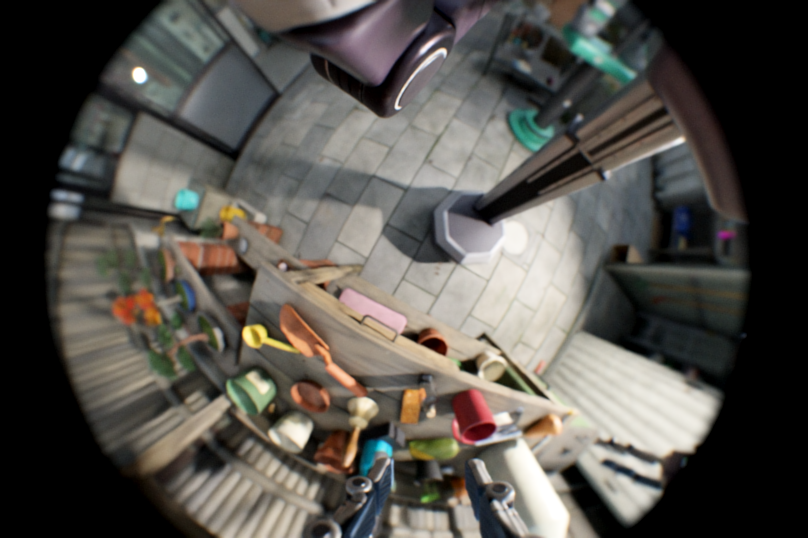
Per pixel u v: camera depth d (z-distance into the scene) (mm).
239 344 412
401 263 1162
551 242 1069
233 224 804
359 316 445
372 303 851
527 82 980
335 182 1170
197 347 429
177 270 394
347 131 1147
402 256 1159
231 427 300
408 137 1117
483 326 1139
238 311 474
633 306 978
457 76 1045
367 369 324
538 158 328
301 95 1160
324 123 1156
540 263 1085
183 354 245
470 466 61
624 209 954
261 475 218
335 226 1183
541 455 315
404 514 258
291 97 1169
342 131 1150
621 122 104
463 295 1140
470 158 1090
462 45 1003
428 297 1159
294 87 1162
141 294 206
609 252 1006
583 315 1055
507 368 854
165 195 688
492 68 1004
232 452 228
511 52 763
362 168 1151
